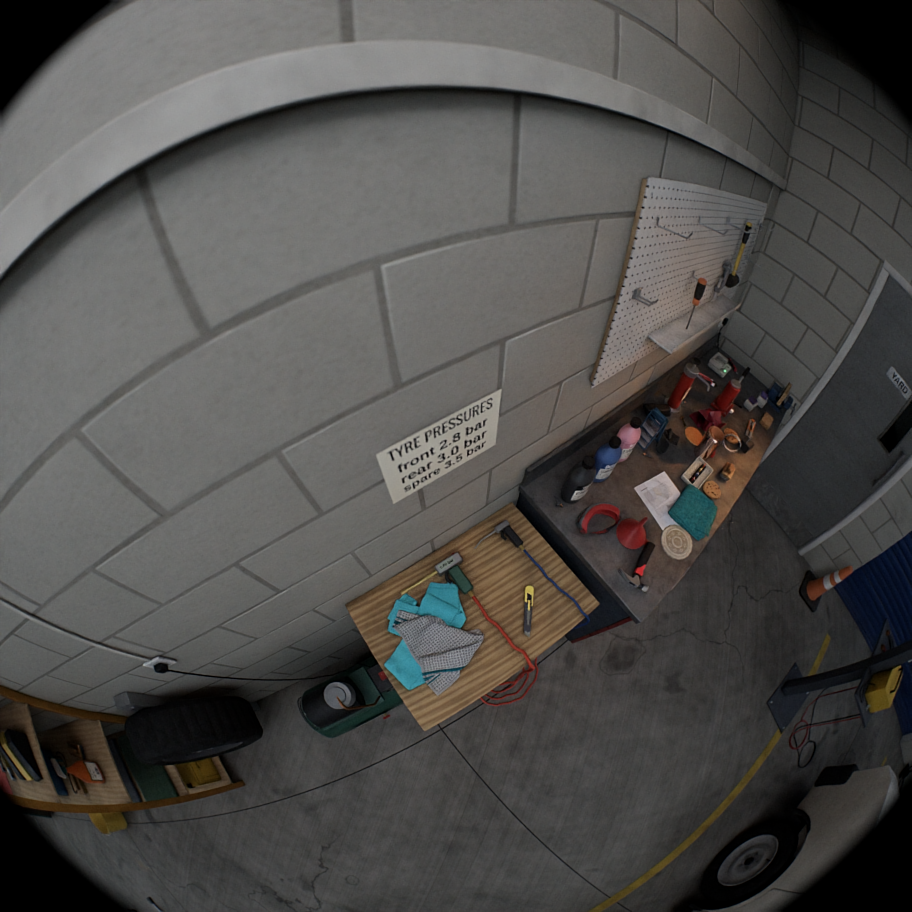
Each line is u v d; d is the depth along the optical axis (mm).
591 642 1662
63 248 142
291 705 1465
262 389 425
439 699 910
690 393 1506
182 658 732
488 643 1014
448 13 167
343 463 627
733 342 1785
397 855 938
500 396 770
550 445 1166
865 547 1170
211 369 358
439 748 1361
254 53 130
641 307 830
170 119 127
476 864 902
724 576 1786
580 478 1076
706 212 680
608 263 658
